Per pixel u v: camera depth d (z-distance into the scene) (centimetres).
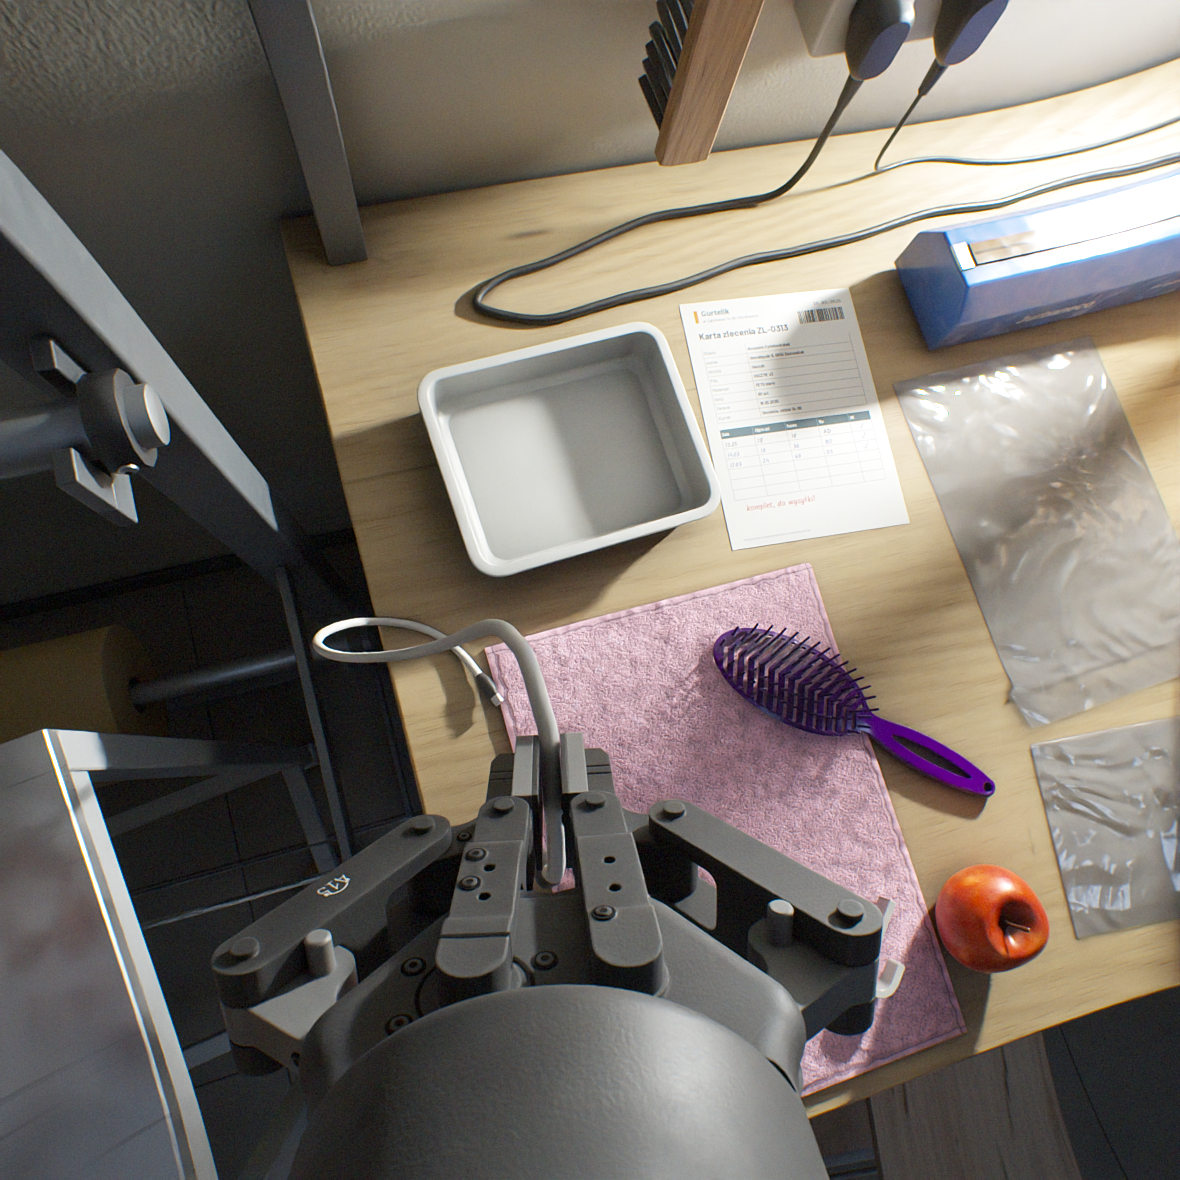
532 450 61.8
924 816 61.1
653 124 64.6
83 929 50.3
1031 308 64.8
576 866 19.8
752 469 64.3
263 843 138.1
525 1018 10.1
